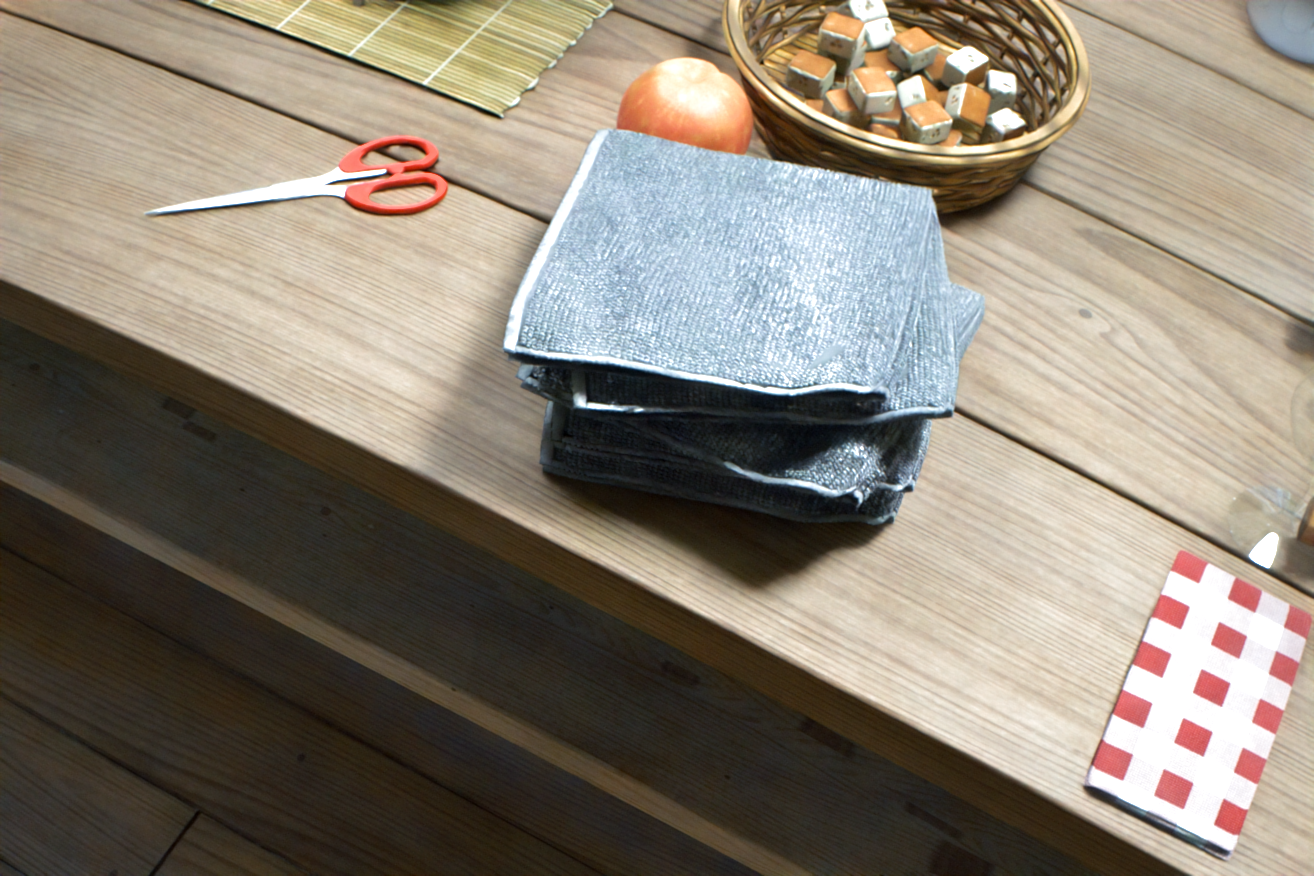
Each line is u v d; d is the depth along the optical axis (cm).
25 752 179.8
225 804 177.8
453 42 118.3
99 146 114.1
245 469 139.5
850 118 111.0
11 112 115.7
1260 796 94.8
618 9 121.5
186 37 119.1
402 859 175.7
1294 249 113.3
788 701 100.7
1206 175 116.0
